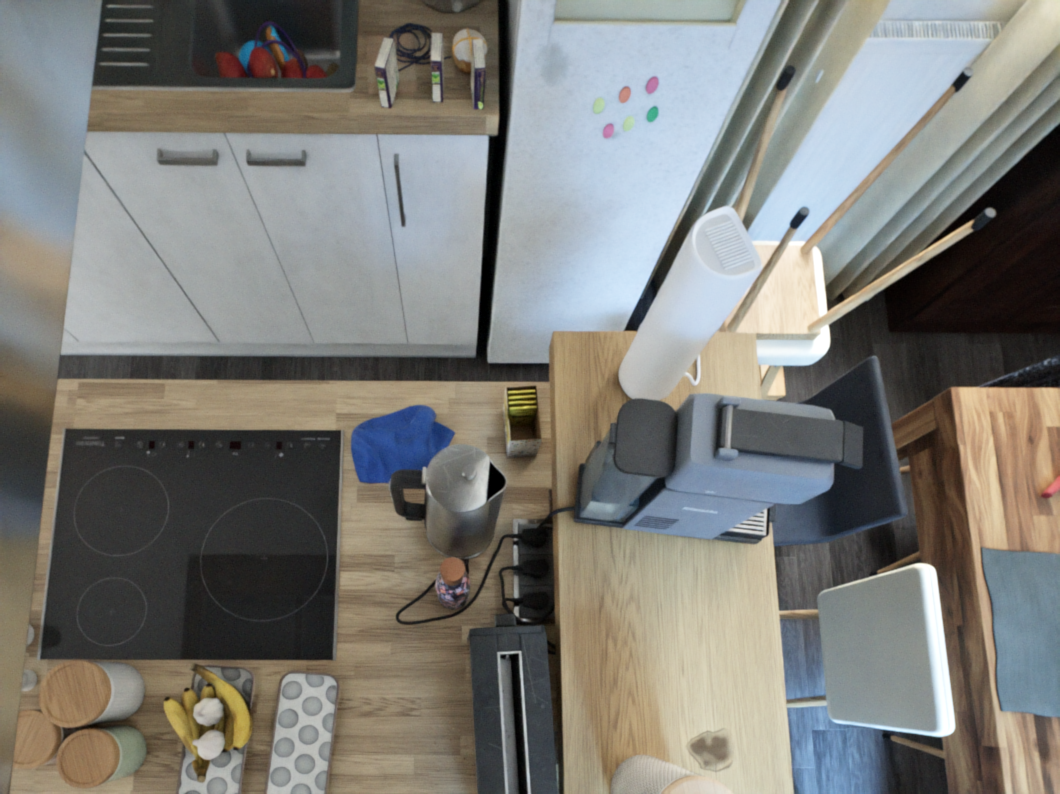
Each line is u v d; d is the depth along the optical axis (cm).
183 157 116.5
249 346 190.4
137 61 107.8
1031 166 148.8
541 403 97.6
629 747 71.5
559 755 73.9
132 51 108.1
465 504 70.0
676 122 107.4
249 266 147.3
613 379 78.9
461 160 117.0
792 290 139.9
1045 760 103.1
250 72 116.8
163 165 118.3
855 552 187.2
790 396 195.2
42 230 18.0
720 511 63.4
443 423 96.9
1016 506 110.2
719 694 72.6
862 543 187.6
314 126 108.3
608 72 98.6
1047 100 129.8
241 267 147.6
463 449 71.0
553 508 79.2
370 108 106.2
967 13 128.8
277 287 155.2
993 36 127.8
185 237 137.6
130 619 91.1
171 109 105.8
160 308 164.1
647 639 73.6
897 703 111.2
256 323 170.9
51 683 79.7
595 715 72.1
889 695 113.6
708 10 91.8
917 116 145.1
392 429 93.5
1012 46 123.7
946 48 129.5
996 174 149.2
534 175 118.8
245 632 90.9
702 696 72.5
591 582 74.6
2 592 16.5
